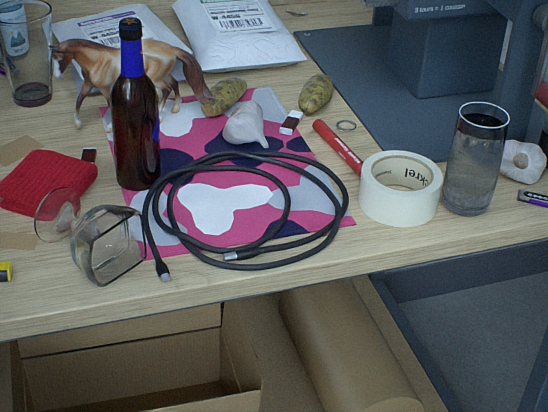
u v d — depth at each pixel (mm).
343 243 1007
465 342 2119
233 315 1553
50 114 1223
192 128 1200
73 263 959
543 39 1041
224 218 1034
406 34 1284
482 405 1952
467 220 1053
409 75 1297
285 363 1806
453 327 2161
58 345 1575
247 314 1923
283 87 1312
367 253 994
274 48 1328
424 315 2194
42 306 900
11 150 1142
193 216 1035
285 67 1367
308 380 1769
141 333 1615
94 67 1112
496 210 1073
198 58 1322
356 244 1007
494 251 2230
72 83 1301
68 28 1375
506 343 2119
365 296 1986
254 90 1296
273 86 1314
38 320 893
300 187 1093
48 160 1059
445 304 2231
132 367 1660
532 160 1098
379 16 1486
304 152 1160
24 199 1010
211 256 979
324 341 1650
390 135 1198
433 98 1292
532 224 1053
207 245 976
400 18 1295
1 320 880
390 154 1081
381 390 1527
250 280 955
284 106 1265
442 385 1792
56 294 916
